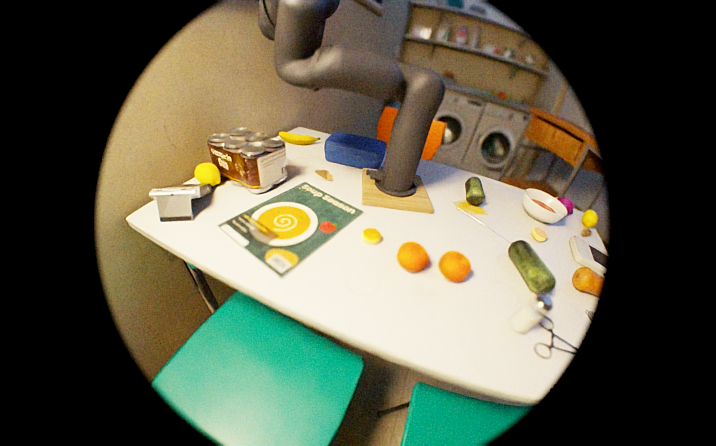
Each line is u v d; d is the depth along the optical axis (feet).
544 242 1.918
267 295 1.211
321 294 1.260
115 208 1.436
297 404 1.526
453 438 1.413
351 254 1.523
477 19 6.973
